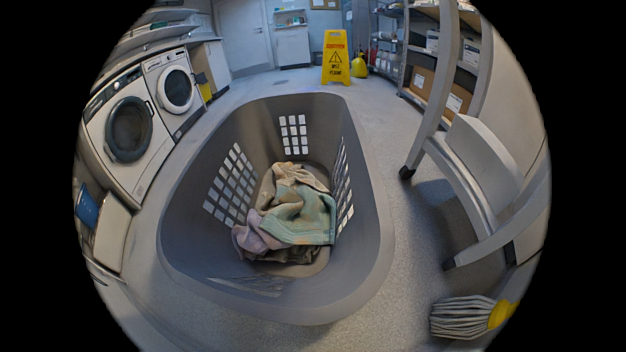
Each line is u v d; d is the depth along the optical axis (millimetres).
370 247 155
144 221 450
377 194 172
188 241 206
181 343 116
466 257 202
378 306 270
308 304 114
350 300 104
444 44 131
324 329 248
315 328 251
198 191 262
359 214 214
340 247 296
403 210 435
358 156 240
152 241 385
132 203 442
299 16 1569
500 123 209
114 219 285
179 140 941
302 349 210
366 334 223
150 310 166
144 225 434
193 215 240
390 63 1074
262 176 555
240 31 1640
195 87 999
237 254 341
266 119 480
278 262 367
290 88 1301
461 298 146
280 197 378
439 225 379
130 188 422
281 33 1610
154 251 356
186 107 901
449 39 107
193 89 937
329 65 1163
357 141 249
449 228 363
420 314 222
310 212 364
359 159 235
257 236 320
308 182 439
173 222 187
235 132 402
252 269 337
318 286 195
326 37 974
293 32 1618
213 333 210
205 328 215
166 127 745
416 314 226
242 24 1515
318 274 322
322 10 1467
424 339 159
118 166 314
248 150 472
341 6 1361
